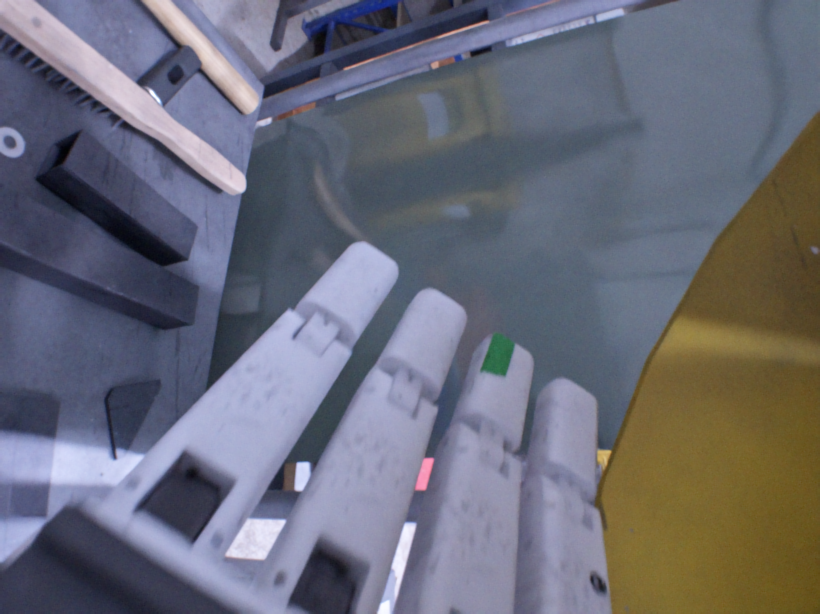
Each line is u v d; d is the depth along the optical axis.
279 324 0.090
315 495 0.067
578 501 0.099
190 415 0.066
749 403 0.164
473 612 0.065
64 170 0.363
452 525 0.075
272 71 2.337
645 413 0.174
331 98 0.951
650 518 0.168
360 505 0.069
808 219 0.144
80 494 0.372
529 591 0.079
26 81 0.371
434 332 0.110
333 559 0.071
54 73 0.382
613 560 0.165
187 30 0.523
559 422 0.112
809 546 0.154
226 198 0.595
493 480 0.088
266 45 2.315
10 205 0.315
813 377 0.155
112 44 0.458
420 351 0.104
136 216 0.418
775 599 0.150
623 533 0.168
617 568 0.164
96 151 0.386
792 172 0.142
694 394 0.170
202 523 0.057
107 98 0.407
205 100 0.580
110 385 0.415
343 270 0.109
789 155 0.141
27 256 0.327
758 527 0.159
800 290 0.153
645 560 0.163
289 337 0.088
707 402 0.168
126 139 0.464
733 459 0.164
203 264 0.544
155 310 0.429
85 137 0.378
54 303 0.377
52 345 0.371
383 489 0.073
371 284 0.111
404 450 0.082
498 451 0.097
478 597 0.067
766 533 0.158
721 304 0.163
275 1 2.443
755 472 0.161
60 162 0.392
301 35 2.658
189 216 0.533
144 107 0.439
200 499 0.059
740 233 0.156
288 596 0.054
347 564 0.064
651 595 0.159
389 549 0.066
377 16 2.725
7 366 0.335
